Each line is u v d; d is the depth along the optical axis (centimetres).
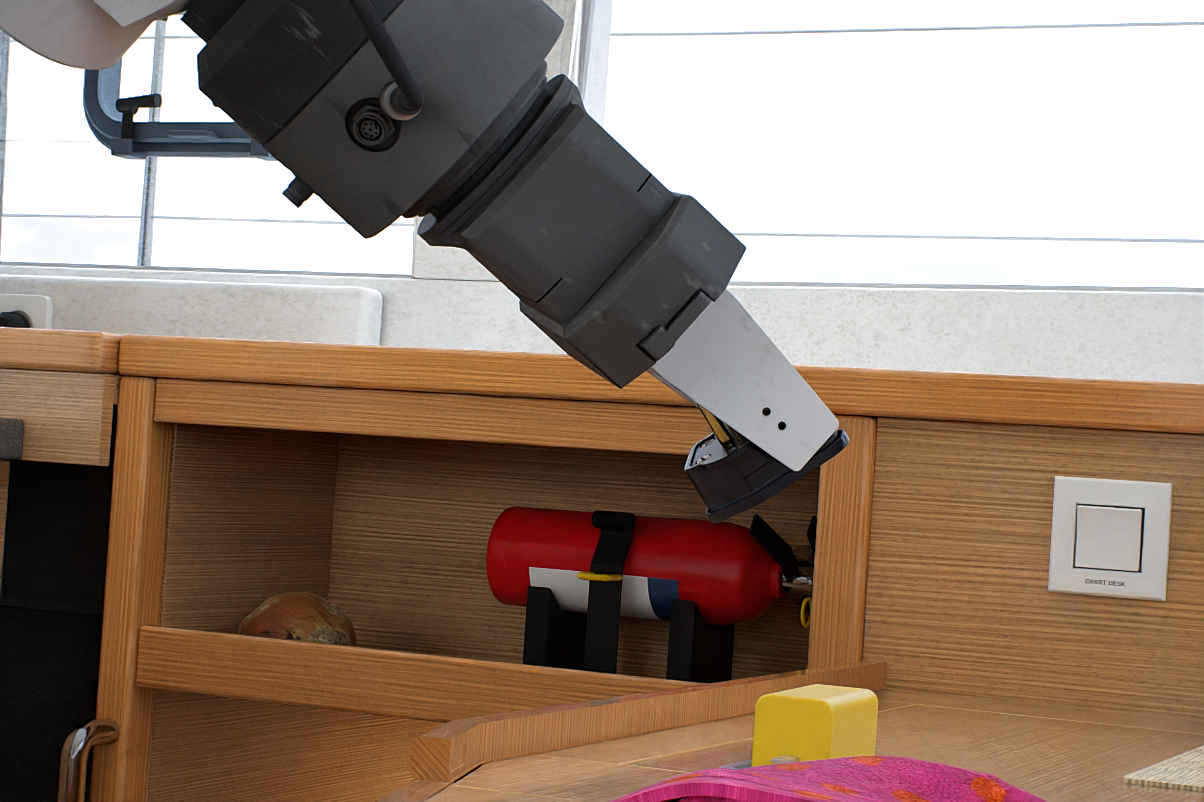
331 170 70.7
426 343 242.5
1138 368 202.4
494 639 226.6
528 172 70.0
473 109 69.3
